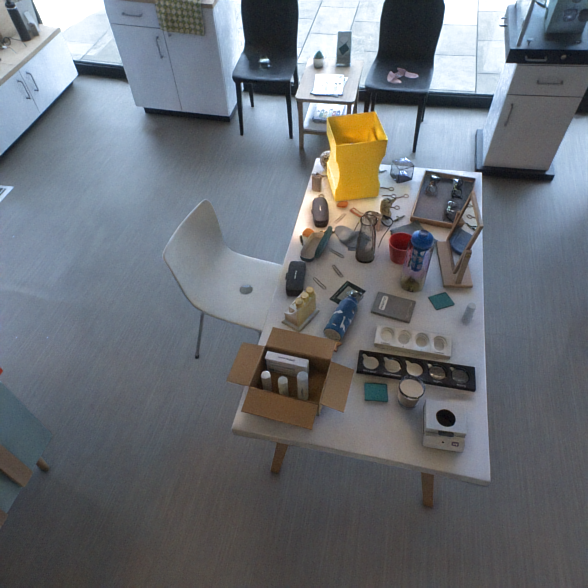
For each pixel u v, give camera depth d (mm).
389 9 3551
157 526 2171
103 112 4279
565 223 3248
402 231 2170
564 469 2269
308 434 1605
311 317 1889
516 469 2272
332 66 3795
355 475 2271
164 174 3731
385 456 1553
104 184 3673
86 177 3729
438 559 2057
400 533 2118
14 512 2239
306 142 3932
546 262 3045
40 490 2292
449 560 2054
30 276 3118
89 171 3774
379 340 1801
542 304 2847
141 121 4183
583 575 2020
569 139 3801
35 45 4034
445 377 1706
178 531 2154
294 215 3400
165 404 2529
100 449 2396
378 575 2027
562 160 3650
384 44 3685
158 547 2120
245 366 1678
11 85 3819
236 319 2279
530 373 2573
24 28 4019
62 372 2673
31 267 3166
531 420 2415
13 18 3950
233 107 4096
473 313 1808
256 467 2309
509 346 2678
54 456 2386
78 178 3724
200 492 2250
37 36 4129
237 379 1648
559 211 3320
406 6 3529
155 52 3765
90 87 4536
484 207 3376
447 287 1967
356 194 2306
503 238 3186
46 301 2987
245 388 1718
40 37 4118
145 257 3192
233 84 4025
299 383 1590
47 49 4134
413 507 2180
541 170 3513
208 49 3655
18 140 4032
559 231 3205
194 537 2137
